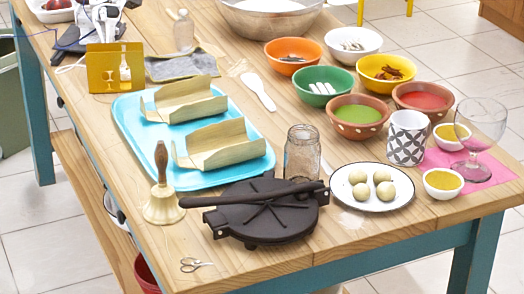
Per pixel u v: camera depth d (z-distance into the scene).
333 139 1.846
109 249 2.596
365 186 1.642
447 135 1.808
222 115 1.915
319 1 2.317
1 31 3.375
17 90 3.267
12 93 3.253
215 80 2.060
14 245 2.911
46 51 2.171
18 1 2.431
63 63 2.118
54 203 3.115
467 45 4.295
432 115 1.843
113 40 2.146
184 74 2.026
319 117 1.923
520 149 3.488
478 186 1.709
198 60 2.098
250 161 1.762
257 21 2.164
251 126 1.851
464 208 1.647
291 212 1.553
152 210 1.586
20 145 3.385
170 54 2.128
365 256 1.721
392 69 2.035
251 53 2.185
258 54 2.181
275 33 2.201
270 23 2.164
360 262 1.724
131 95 1.955
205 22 2.338
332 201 1.657
